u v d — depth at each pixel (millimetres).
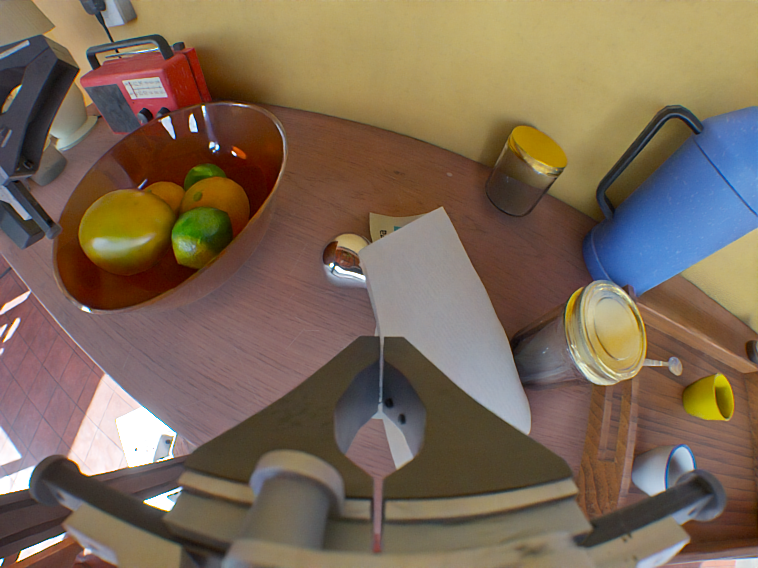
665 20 118
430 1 198
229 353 221
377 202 307
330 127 362
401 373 90
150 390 194
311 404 70
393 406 96
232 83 362
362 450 201
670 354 258
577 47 181
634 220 224
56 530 124
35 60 66
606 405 210
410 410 83
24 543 92
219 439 52
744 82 112
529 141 250
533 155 239
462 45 232
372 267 160
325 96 351
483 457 52
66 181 287
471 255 290
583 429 219
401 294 179
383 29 241
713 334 290
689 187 154
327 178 317
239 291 247
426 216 228
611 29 150
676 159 166
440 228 232
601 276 282
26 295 913
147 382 197
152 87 244
